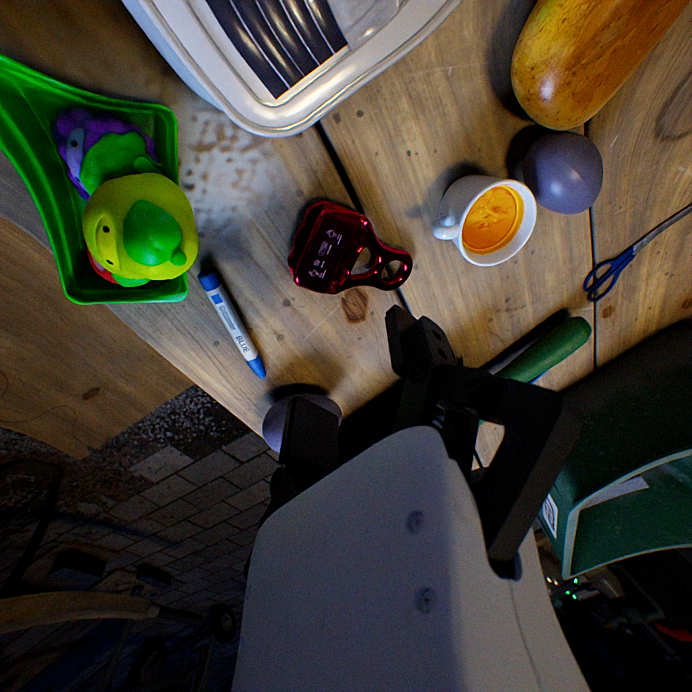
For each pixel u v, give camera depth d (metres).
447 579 0.074
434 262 0.328
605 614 2.239
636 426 0.424
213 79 0.123
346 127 0.245
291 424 0.188
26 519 1.534
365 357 0.375
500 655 0.068
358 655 0.075
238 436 1.551
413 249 0.314
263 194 0.258
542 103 0.221
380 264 0.297
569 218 0.336
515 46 0.218
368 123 0.247
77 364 1.152
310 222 0.266
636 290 0.427
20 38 0.189
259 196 0.258
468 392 0.110
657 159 0.322
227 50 0.120
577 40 0.197
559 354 0.387
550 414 0.090
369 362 0.380
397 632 0.073
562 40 0.199
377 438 0.384
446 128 0.261
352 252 0.282
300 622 0.094
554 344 0.388
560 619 5.066
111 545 1.818
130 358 1.195
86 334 1.102
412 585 0.078
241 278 0.290
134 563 1.982
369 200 0.279
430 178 0.281
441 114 0.254
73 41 0.189
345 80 0.135
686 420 0.406
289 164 0.250
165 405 1.352
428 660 0.066
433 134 0.261
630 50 0.207
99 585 1.987
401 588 0.079
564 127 0.237
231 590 2.486
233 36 0.118
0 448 1.273
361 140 0.252
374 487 0.104
